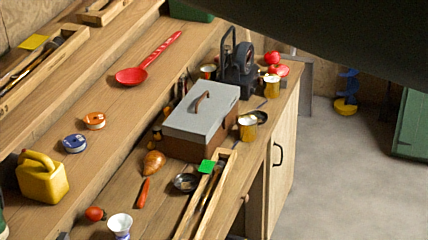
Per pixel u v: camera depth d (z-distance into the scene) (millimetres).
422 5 429
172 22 2419
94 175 1674
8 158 1593
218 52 3092
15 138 1297
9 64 1554
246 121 2507
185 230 2089
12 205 1586
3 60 1572
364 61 524
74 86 1481
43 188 1549
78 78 1491
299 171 3615
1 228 1460
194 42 2278
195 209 2139
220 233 2093
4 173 1575
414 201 3378
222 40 2597
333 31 507
